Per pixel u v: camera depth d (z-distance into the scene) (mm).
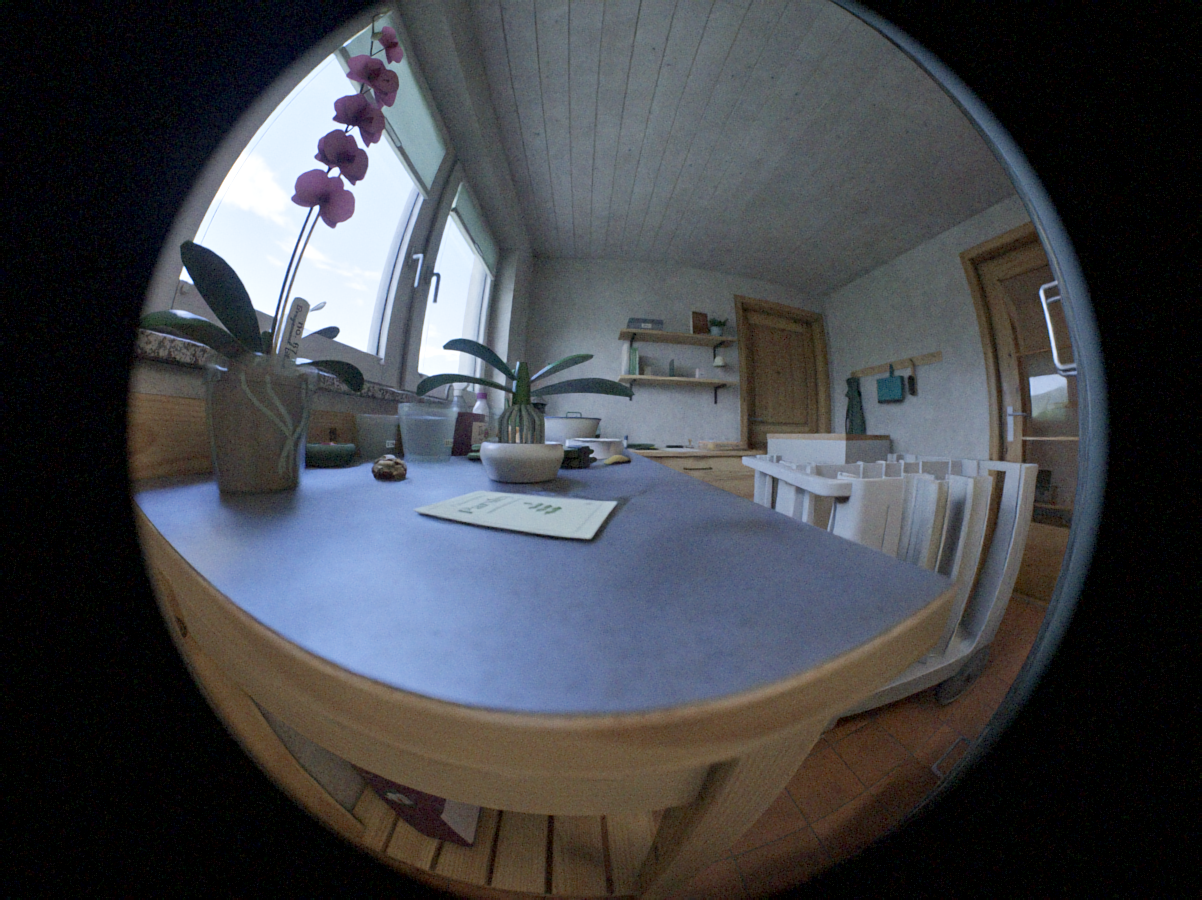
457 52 316
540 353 2011
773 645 55
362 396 442
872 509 401
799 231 1449
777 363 2325
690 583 93
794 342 2350
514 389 312
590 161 1089
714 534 143
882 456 1509
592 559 114
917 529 469
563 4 264
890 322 1557
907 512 557
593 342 2050
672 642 61
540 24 337
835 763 323
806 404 2364
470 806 174
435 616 63
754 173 1061
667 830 89
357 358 532
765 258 1852
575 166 1119
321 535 92
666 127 859
